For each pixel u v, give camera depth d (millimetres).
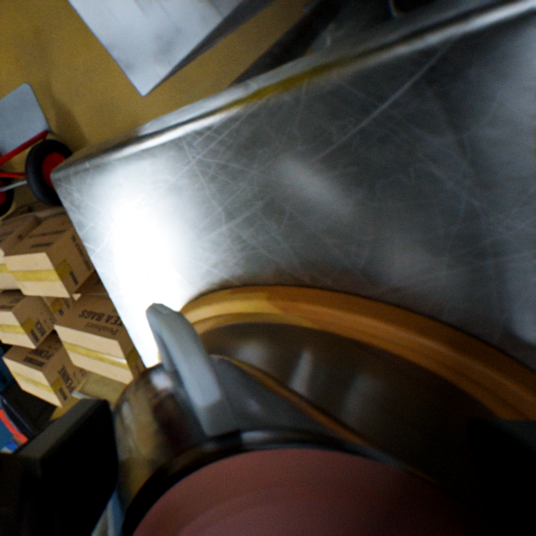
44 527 63
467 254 138
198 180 194
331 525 53
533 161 115
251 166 173
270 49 421
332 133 145
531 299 134
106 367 1168
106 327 1112
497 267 135
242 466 63
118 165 224
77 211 273
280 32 791
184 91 992
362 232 157
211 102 185
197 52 386
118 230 255
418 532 51
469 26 110
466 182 128
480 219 131
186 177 198
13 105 1450
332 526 53
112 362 1122
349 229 160
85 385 1449
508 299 138
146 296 275
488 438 57
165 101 1042
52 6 1109
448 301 151
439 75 118
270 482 59
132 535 68
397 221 147
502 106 113
